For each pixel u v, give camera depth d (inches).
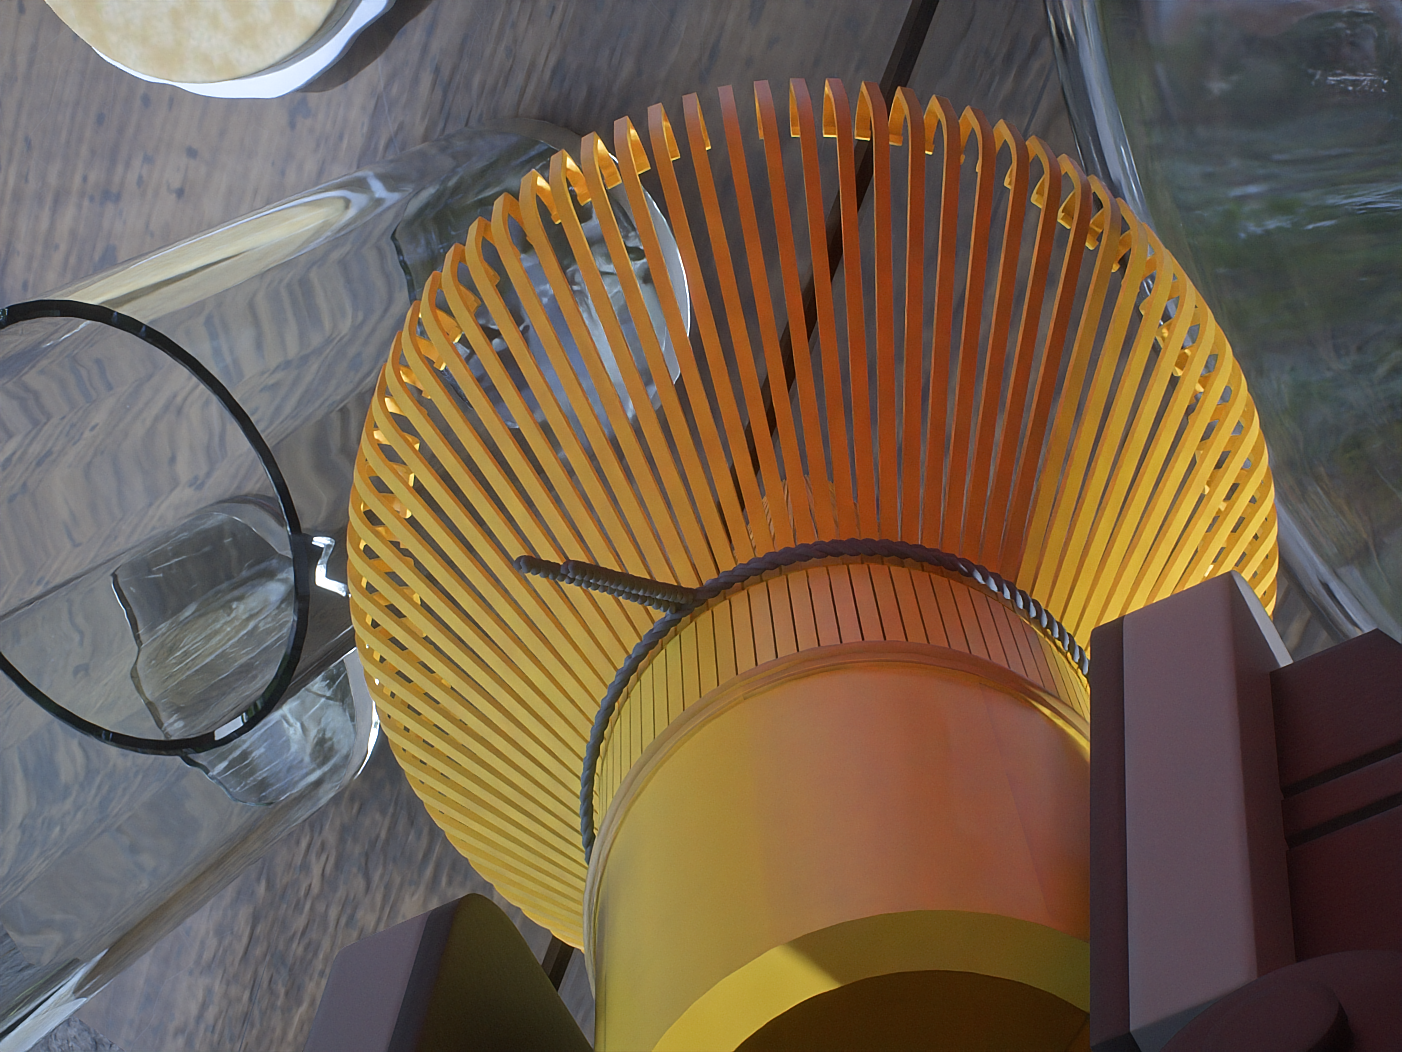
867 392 8.47
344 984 7.04
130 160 26.34
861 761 6.69
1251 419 9.68
